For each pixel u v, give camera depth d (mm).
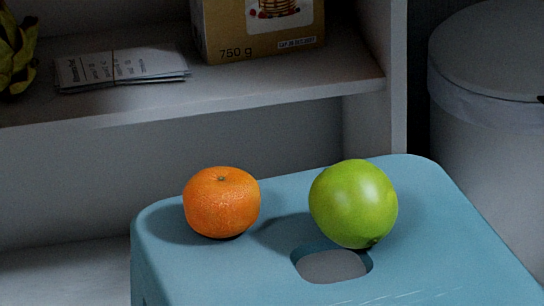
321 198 1170
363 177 1167
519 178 1673
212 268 1178
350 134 1861
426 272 1162
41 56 1717
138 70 1655
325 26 1753
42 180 1855
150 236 1218
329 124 1897
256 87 1628
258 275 1169
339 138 1910
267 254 1194
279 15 1669
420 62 1912
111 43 1739
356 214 1158
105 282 1825
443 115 1708
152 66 1662
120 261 1862
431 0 1872
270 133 1886
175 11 1780
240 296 1145
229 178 1207
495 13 1723
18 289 1820
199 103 1607
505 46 1659
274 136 1890
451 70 1665
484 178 1692
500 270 1158
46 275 1843
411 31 1888
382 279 1157
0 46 1585
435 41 1718
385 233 1176
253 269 1176
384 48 1626
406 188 1268
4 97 1623
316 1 1675
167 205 1258
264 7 1659
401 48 1600
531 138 1645
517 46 1655
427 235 1206
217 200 1187
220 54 1672
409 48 1899
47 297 1803
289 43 1690
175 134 1860
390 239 1204
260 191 1273
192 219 1201
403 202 1250
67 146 1839
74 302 1791
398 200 1253
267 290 1151
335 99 1881
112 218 1901
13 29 1603
